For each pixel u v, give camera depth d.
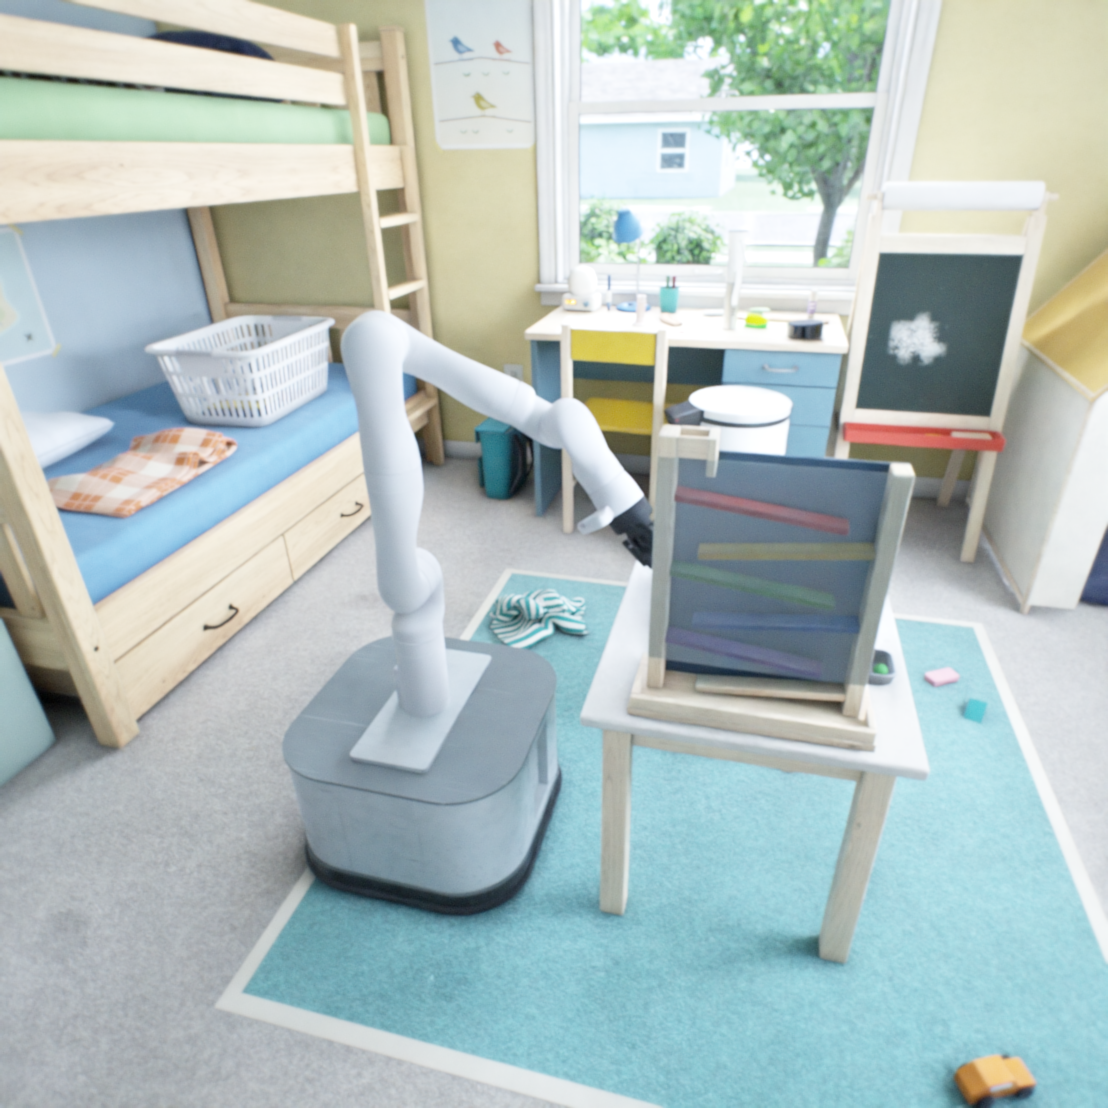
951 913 1.394
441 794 1.276
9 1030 1.231
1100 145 2.417
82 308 2.785
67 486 1.984
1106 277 2.365
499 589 2.453
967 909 1.401
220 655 2.153
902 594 2.406
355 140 2.518
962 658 2.092
